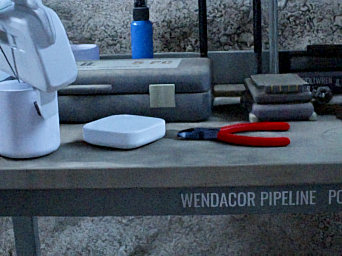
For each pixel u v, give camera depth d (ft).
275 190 2.485
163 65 3.100
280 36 4.131
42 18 2.189
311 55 3.477
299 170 2.410
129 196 2.518
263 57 3.762
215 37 4.114
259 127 2.814
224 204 2.506
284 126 2.800
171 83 2.970
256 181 2.426
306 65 3.427
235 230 4.542
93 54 3.489
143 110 3.008
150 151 2.602
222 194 2.497
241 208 2.506
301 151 2.528
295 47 4.148
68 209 2.542
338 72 3.438
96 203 2.531
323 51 3.431
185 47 4.137
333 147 2.561
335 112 3.092
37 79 2.302
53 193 2.532
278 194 2.487
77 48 3.646
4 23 2.307
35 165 2.479
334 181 2.412
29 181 2.471
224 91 3.619
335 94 3.462
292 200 2.490
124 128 2.652
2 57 2.450
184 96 2.977
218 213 2.515
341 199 2.479
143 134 2.633
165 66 3.072
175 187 2.451
